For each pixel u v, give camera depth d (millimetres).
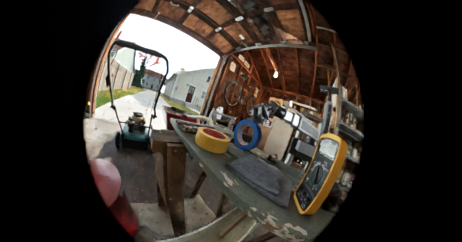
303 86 2504
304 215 73
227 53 2021
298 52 1669
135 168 622
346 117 488
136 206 307
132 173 543
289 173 251
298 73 2194
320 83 1799
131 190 391
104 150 415
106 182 108
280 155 2508
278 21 718
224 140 266
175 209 236
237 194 126
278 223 71
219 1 670
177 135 312
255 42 1422
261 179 175
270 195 128
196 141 268
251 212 100
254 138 327
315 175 96
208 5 773
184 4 703
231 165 194
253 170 207
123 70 3727
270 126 3029
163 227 301
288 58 2096
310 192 88
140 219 240
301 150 622
